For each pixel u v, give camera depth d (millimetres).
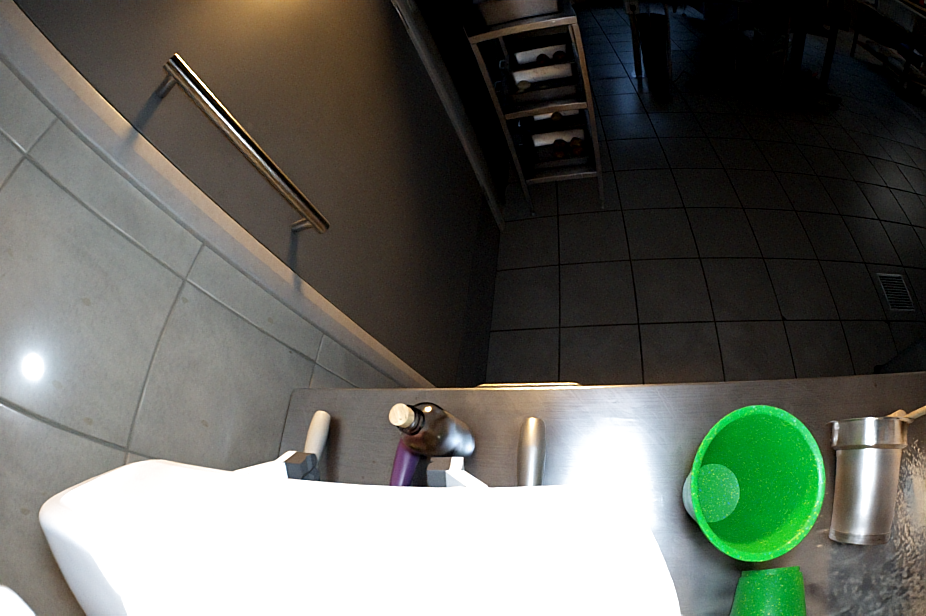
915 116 986
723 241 1247
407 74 777
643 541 77
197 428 331
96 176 183
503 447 308
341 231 594
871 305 908
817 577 173
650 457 265
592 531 83
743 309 1123
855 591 150
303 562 72
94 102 144
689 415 266
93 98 140
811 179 1194
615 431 282
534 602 63
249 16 298
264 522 82
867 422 154
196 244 325
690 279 1238
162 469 102
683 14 2281
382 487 110
